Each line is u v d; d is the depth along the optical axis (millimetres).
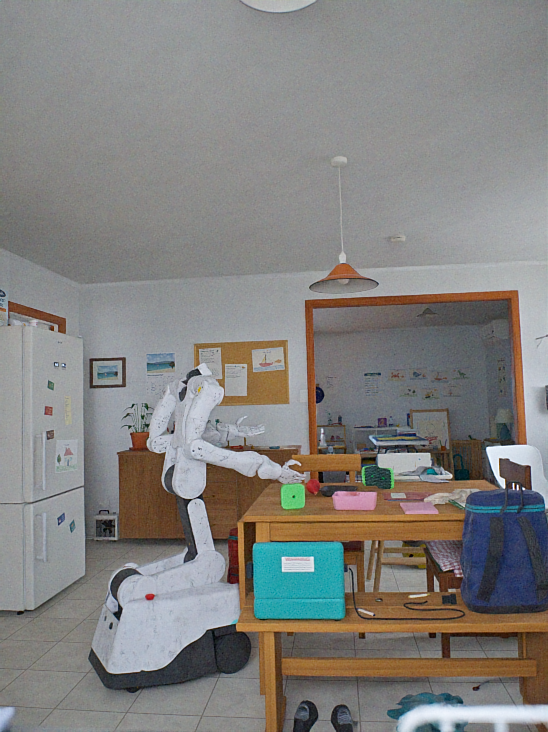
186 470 2521
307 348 5071
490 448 4333
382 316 7937
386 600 2050
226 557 4303
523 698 2062
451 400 9088
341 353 9335
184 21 1708
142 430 5028
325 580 1869
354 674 1972
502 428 7506
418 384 9163
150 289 5287
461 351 9119
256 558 1897
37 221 3507
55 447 3462
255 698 2206
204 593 2392
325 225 3772
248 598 2117
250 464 2481
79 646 2730
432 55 1914
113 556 4406
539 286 4892
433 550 2649
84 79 1997
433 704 1969
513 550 1880
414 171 2908
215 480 4668
